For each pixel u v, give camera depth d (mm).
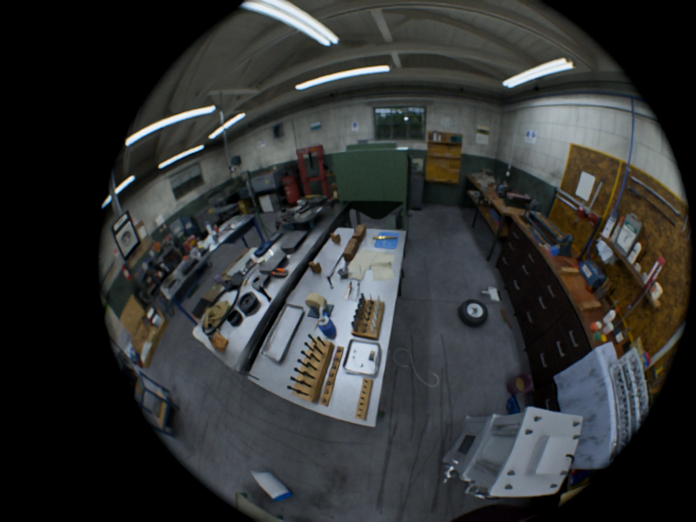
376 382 605
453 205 4199
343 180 1911
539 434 310
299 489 365
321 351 647
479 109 2601
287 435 775
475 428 716
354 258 1221
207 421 509
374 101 2802
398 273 1109
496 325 1639
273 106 2745
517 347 1400
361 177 1869
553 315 1030
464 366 1338
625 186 480
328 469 606
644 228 343
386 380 1278
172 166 1620
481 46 1142
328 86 2547
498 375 1216
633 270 421
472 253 2637
